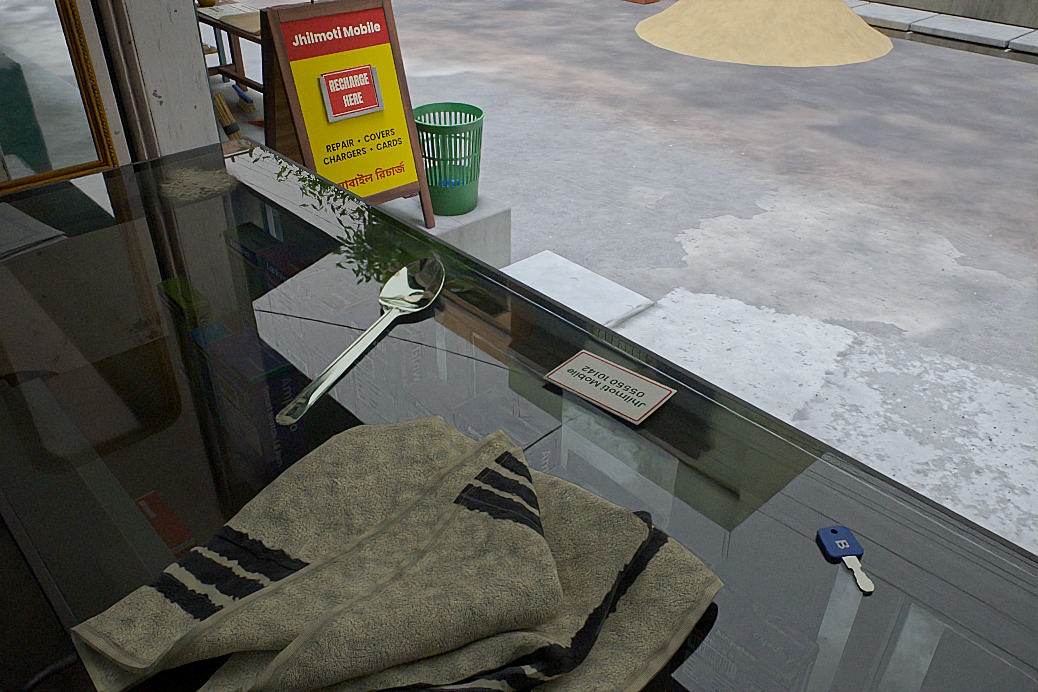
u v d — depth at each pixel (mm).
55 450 583
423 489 515
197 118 1946
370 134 2824
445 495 510
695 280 3320
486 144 4626
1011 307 3176
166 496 546
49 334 709
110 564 497
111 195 957
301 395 634
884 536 522
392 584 443
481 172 4283
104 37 1783
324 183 994
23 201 941
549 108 5188
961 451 2453
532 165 4367
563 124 4930
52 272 801
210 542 494
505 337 712
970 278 3357
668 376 666
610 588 449
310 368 670
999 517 2230
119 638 442
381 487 517
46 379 654
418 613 417
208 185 983
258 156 1067
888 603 478
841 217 3844
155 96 1861
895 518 536
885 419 2577
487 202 3268
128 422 610
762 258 3489
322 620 406
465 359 683
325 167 2739
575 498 498
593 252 3533
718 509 541
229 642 412
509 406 631
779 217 3835
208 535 517
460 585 437
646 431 607
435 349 695
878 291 3260
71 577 488
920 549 513
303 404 626
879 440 2495
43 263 816
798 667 442
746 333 2989
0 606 704
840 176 4282
